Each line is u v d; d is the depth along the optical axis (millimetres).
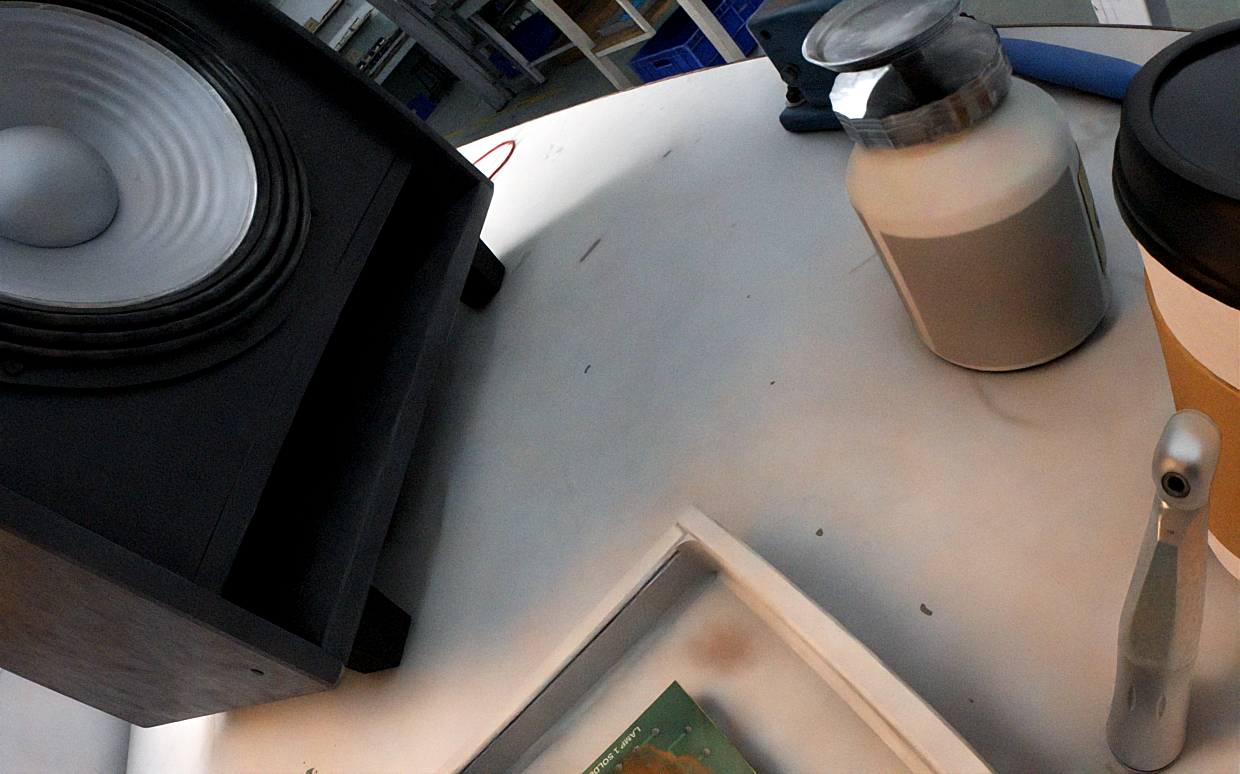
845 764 152
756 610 191
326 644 293
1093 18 661
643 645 223
